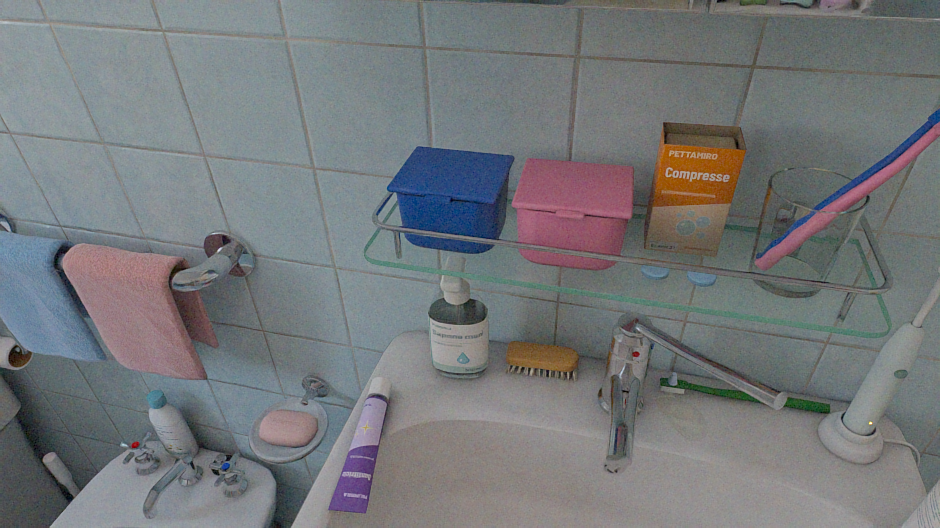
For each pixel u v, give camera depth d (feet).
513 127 2.019
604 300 2.361
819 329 1.599
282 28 2.024
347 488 2.066
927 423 2.309
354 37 1.975
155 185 2.634
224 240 2.692
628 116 1.893
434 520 2.435
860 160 1.790
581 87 1.876
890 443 2.172
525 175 1.811
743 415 2.285
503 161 1.886
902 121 1.698
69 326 2.921
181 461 3.605
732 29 1.669
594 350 2.537
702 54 1.728
